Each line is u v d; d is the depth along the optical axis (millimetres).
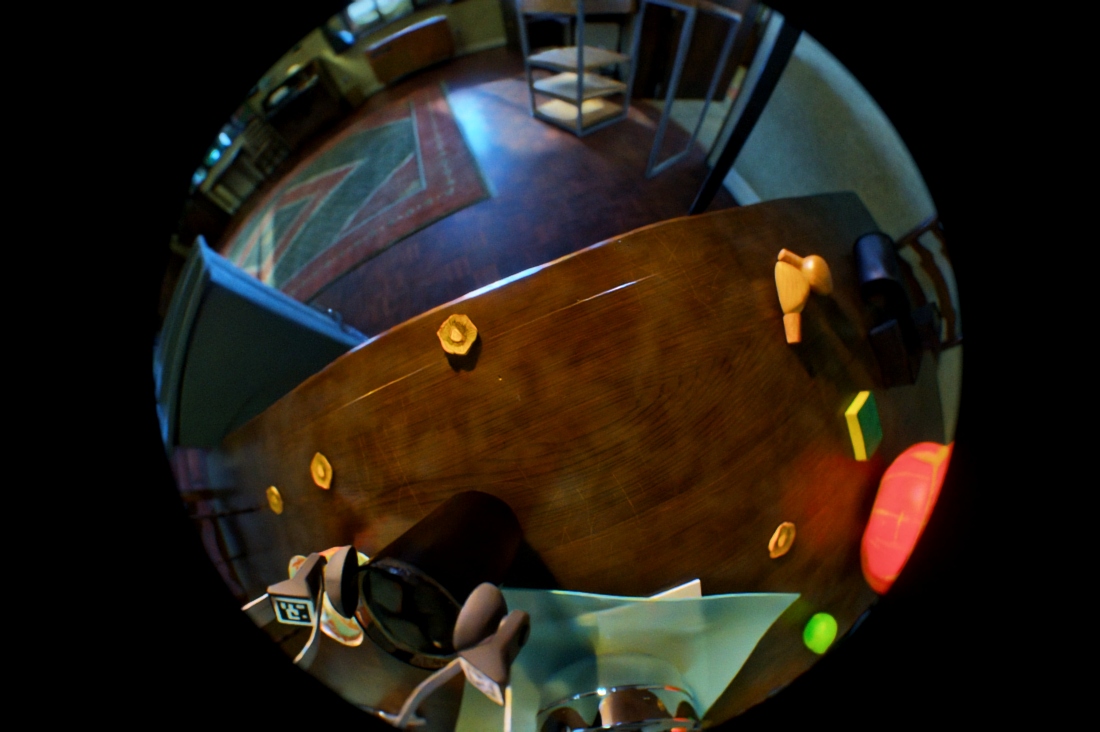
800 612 149
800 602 155
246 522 196
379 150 1451
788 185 816
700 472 214
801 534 184
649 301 253
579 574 197
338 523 209
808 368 229
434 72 1883
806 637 117
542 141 1325
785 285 224
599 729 60
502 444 228
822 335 237
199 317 213
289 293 1183
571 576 197
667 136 1327
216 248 1612
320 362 649
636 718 65
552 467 222
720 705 110
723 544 194
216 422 286
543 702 106
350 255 1197
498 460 225
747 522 197
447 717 123
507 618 74
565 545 205
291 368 531
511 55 1855
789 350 235
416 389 242
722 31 758
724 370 234
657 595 185
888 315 222
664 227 273
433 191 1259
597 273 261
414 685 144
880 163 311
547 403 235
